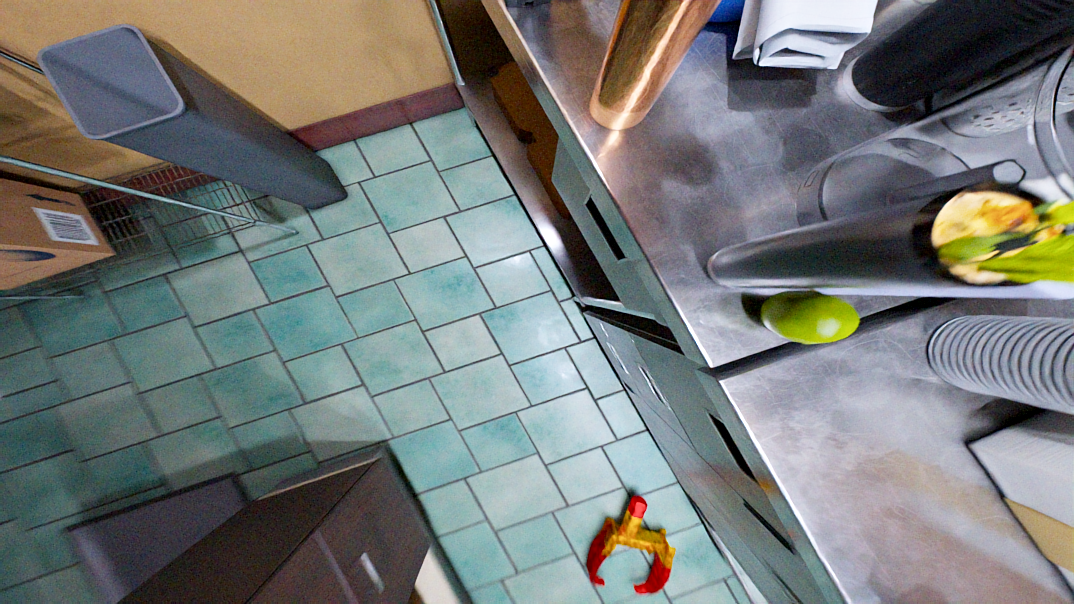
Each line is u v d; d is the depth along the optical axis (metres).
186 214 1.115
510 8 0.246
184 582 0.653
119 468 1.080
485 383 1.123
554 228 0.907
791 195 0.247
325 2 0.670
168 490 1.085
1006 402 0.246
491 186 1.148
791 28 0.190
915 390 0.244
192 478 1.085
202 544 0.795
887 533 0.240
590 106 0.238
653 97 0.207
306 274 1.119
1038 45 0.197
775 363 0.243
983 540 0.242
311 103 0.921
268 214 1.123
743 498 0.405
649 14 0.145
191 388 1.096
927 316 0.247
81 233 0.882
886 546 0.240
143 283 1.103
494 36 0.893
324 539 0.700
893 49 0.216
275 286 1.115
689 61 0.248
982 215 0.106
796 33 0.191
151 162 0.949
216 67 0.732
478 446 1.115
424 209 1.139
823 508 0.239
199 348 1.100
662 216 0.244
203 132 0.635
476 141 1.152
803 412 0.241
